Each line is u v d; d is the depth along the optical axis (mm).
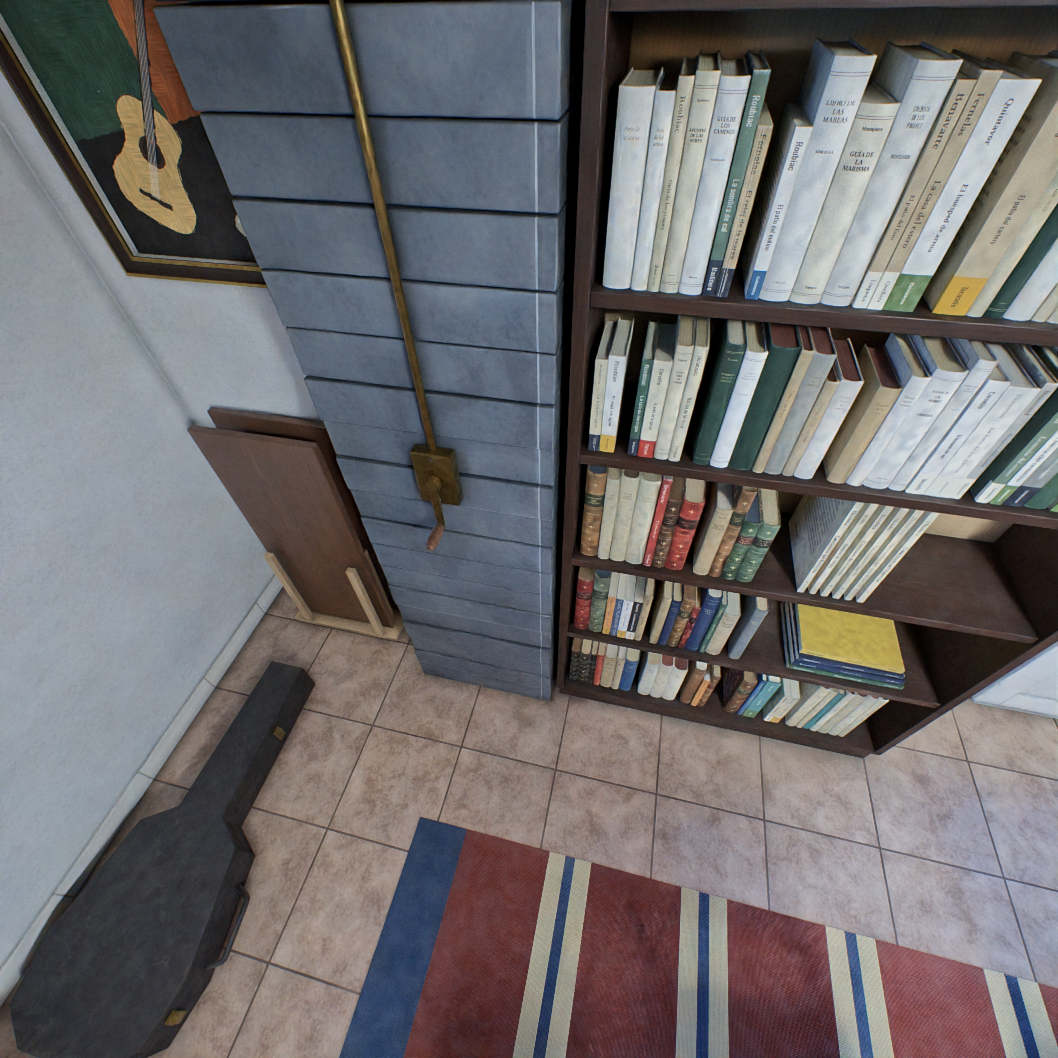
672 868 1536
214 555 1853
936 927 1431
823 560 1098
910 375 780
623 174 665
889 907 1463
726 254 707
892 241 651
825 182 625
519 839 1595
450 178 671
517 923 1454
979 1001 1327
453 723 1839
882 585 1198
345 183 706
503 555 1265
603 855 1562
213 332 1372
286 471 1464
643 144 639
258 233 785
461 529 1232
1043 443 800
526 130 613
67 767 1447
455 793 1686
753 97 581
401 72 594
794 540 1266
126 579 1530
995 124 553
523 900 1488
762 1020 1312
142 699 1653
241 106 659
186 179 1056
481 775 1721
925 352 800
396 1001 1351
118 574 1503
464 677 1900
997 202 602
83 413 1336
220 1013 1347
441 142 643
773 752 1750
